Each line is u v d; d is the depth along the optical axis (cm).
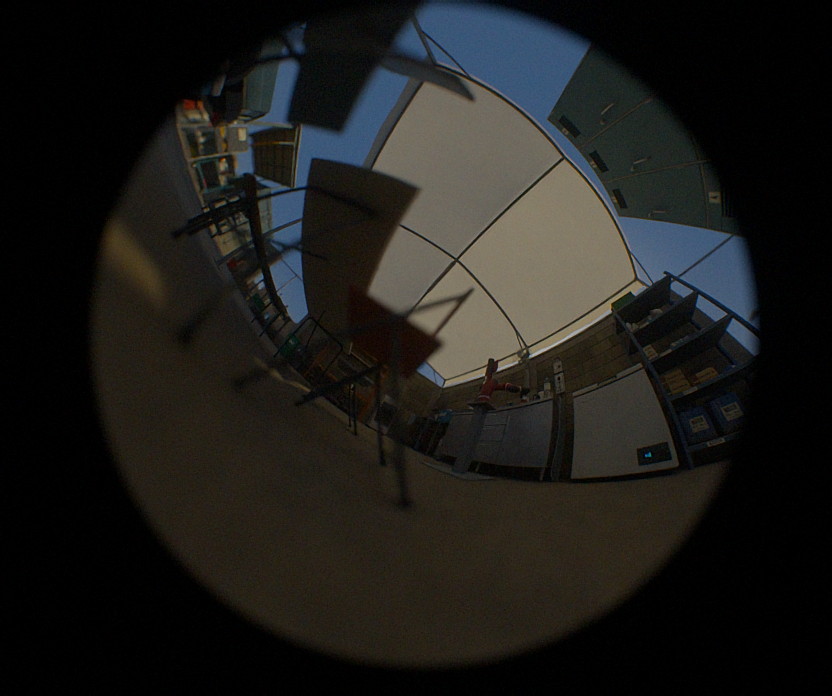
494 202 137.3
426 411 407.0
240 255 186.5
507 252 184.9
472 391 339.8
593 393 57.3
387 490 21.4
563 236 107.2
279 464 7.9
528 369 218.4
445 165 104.9
